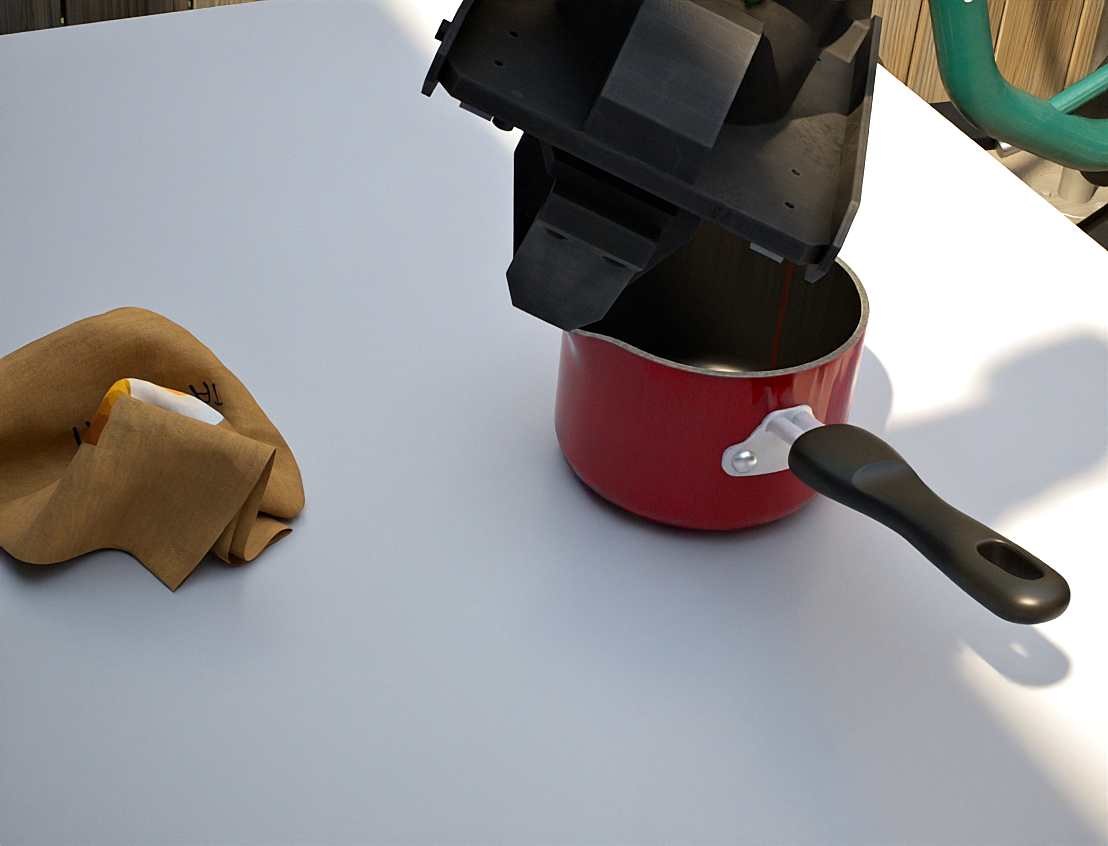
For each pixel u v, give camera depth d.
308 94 1.134
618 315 0.900
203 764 0.715
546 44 0.406
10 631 0.762
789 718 0.757
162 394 0.797
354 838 0.692
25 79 1.125
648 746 0.739
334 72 1.158
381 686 0.754
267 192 1.042
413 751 0.728
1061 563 0.844
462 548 0.823
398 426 0.887
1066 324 0.998
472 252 1.009
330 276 0.981
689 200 0.387
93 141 1.073
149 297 0.955
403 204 1.043
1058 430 0.923
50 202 1.018
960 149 1.142
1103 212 2.407
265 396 0.897
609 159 0.385
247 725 0.732
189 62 1.156
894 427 0.915
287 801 0.704
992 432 0.918
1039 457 0.905
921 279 1.022
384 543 0.821
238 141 1.084
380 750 0.727
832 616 0.806
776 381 0.787
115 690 0.741
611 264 0.419
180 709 0.736
